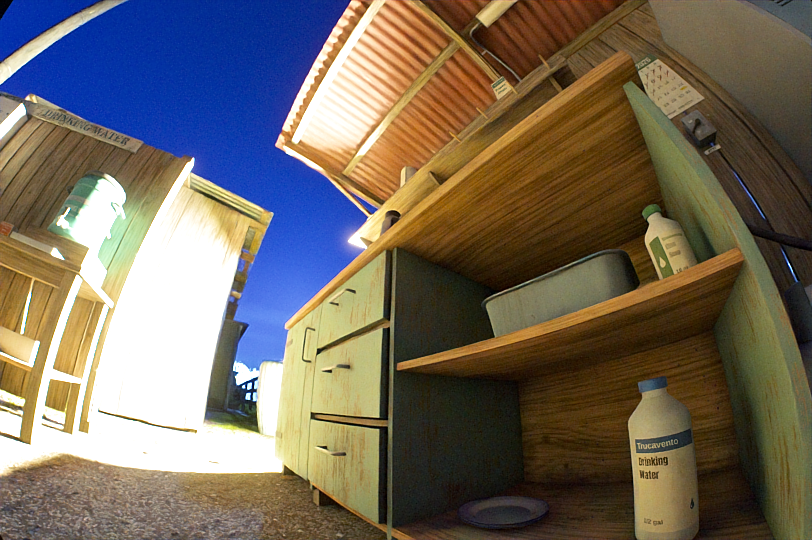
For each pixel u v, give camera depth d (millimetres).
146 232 1260
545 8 1152
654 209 374
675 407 300
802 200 318
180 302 2071
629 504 401
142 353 1703
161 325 1893
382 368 654
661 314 334
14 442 284
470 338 870
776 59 218
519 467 794
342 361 833
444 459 632
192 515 482
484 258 869
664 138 297
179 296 2081
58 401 665
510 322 581
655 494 258
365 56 1587
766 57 246
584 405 732
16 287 623
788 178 359
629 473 545
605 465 609
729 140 514
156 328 1854
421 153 2234
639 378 625
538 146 488
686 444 263
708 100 569
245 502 687
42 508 170
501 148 502
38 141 774
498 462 744
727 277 224
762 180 425
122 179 1206
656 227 354
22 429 336
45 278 556
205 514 514
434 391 698
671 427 284
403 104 1840
